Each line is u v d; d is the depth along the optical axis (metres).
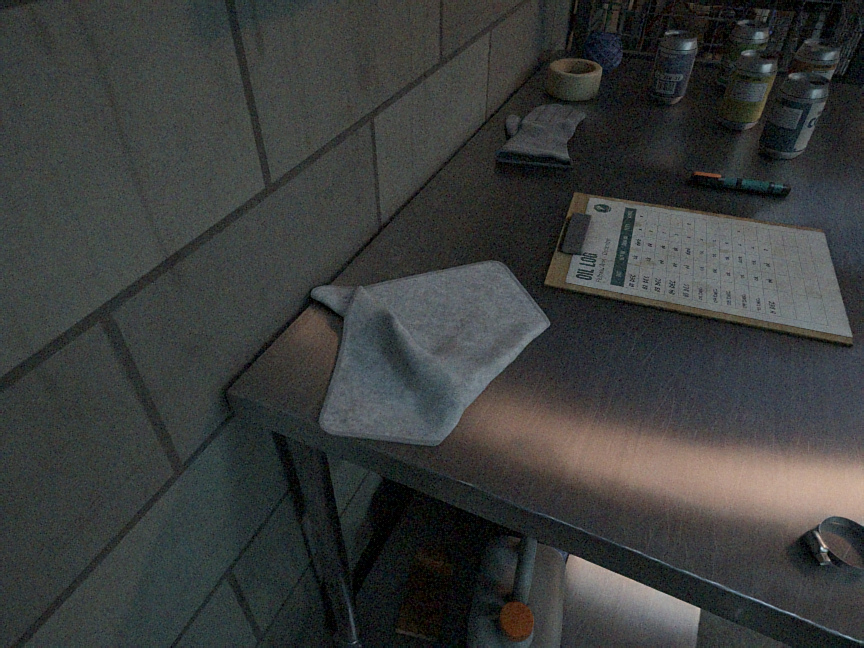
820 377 0.584
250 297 0.590
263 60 0.515
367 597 1.050
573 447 0.523
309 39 0.563
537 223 0.802
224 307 0.558
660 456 0.515
